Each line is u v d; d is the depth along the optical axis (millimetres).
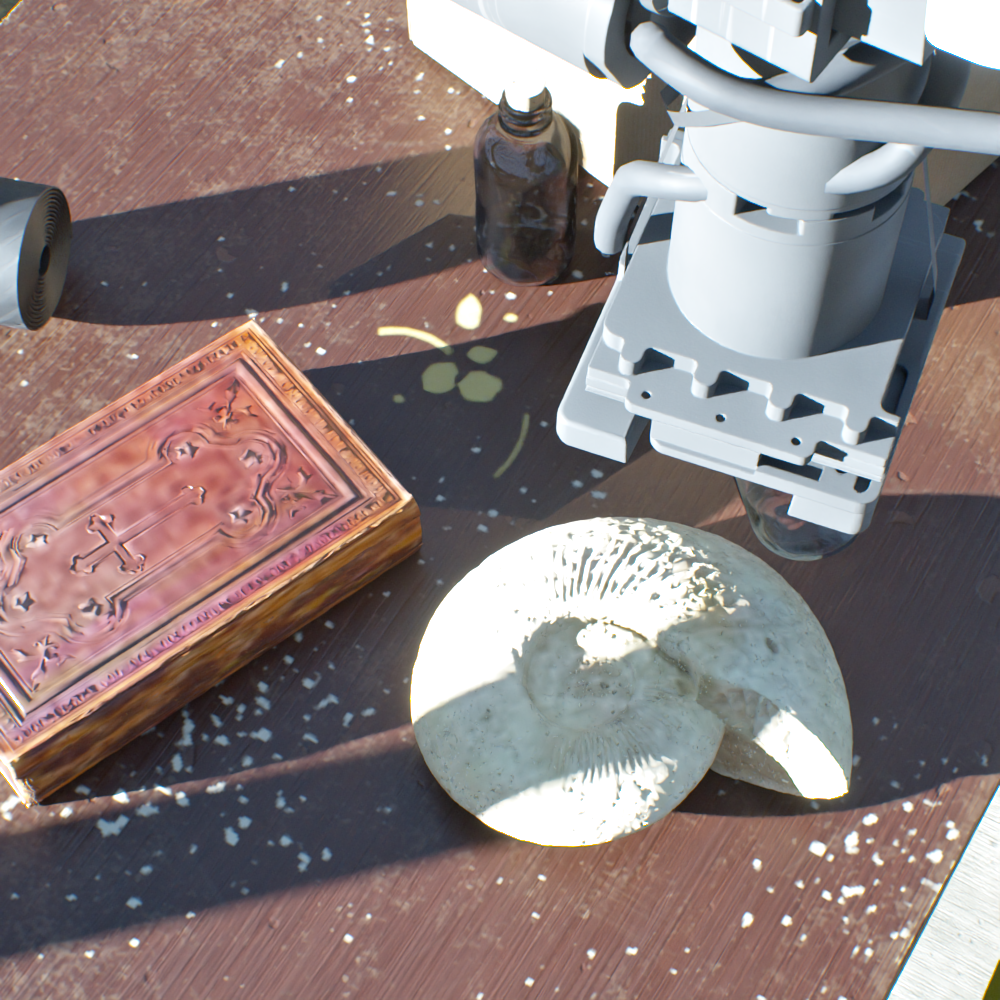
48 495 793
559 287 883
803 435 561
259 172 915
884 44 450
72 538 783
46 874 755
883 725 782
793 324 554
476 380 860
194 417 810
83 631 764
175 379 819
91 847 760
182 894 751
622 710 745
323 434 806
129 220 902
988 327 872
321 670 795
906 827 762
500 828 740
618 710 748
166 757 777
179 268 889
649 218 591
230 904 749
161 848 760
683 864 756
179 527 785
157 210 905
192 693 779
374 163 917
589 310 877
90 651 760
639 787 733
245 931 744
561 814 731
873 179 503
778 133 499
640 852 758
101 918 747
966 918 1586
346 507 790
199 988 734
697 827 763
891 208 531
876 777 772
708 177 528
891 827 762
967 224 898
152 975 736
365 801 768
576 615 762
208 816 766
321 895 751
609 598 759
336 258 891
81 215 903
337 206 905
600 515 828
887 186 520
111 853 759
